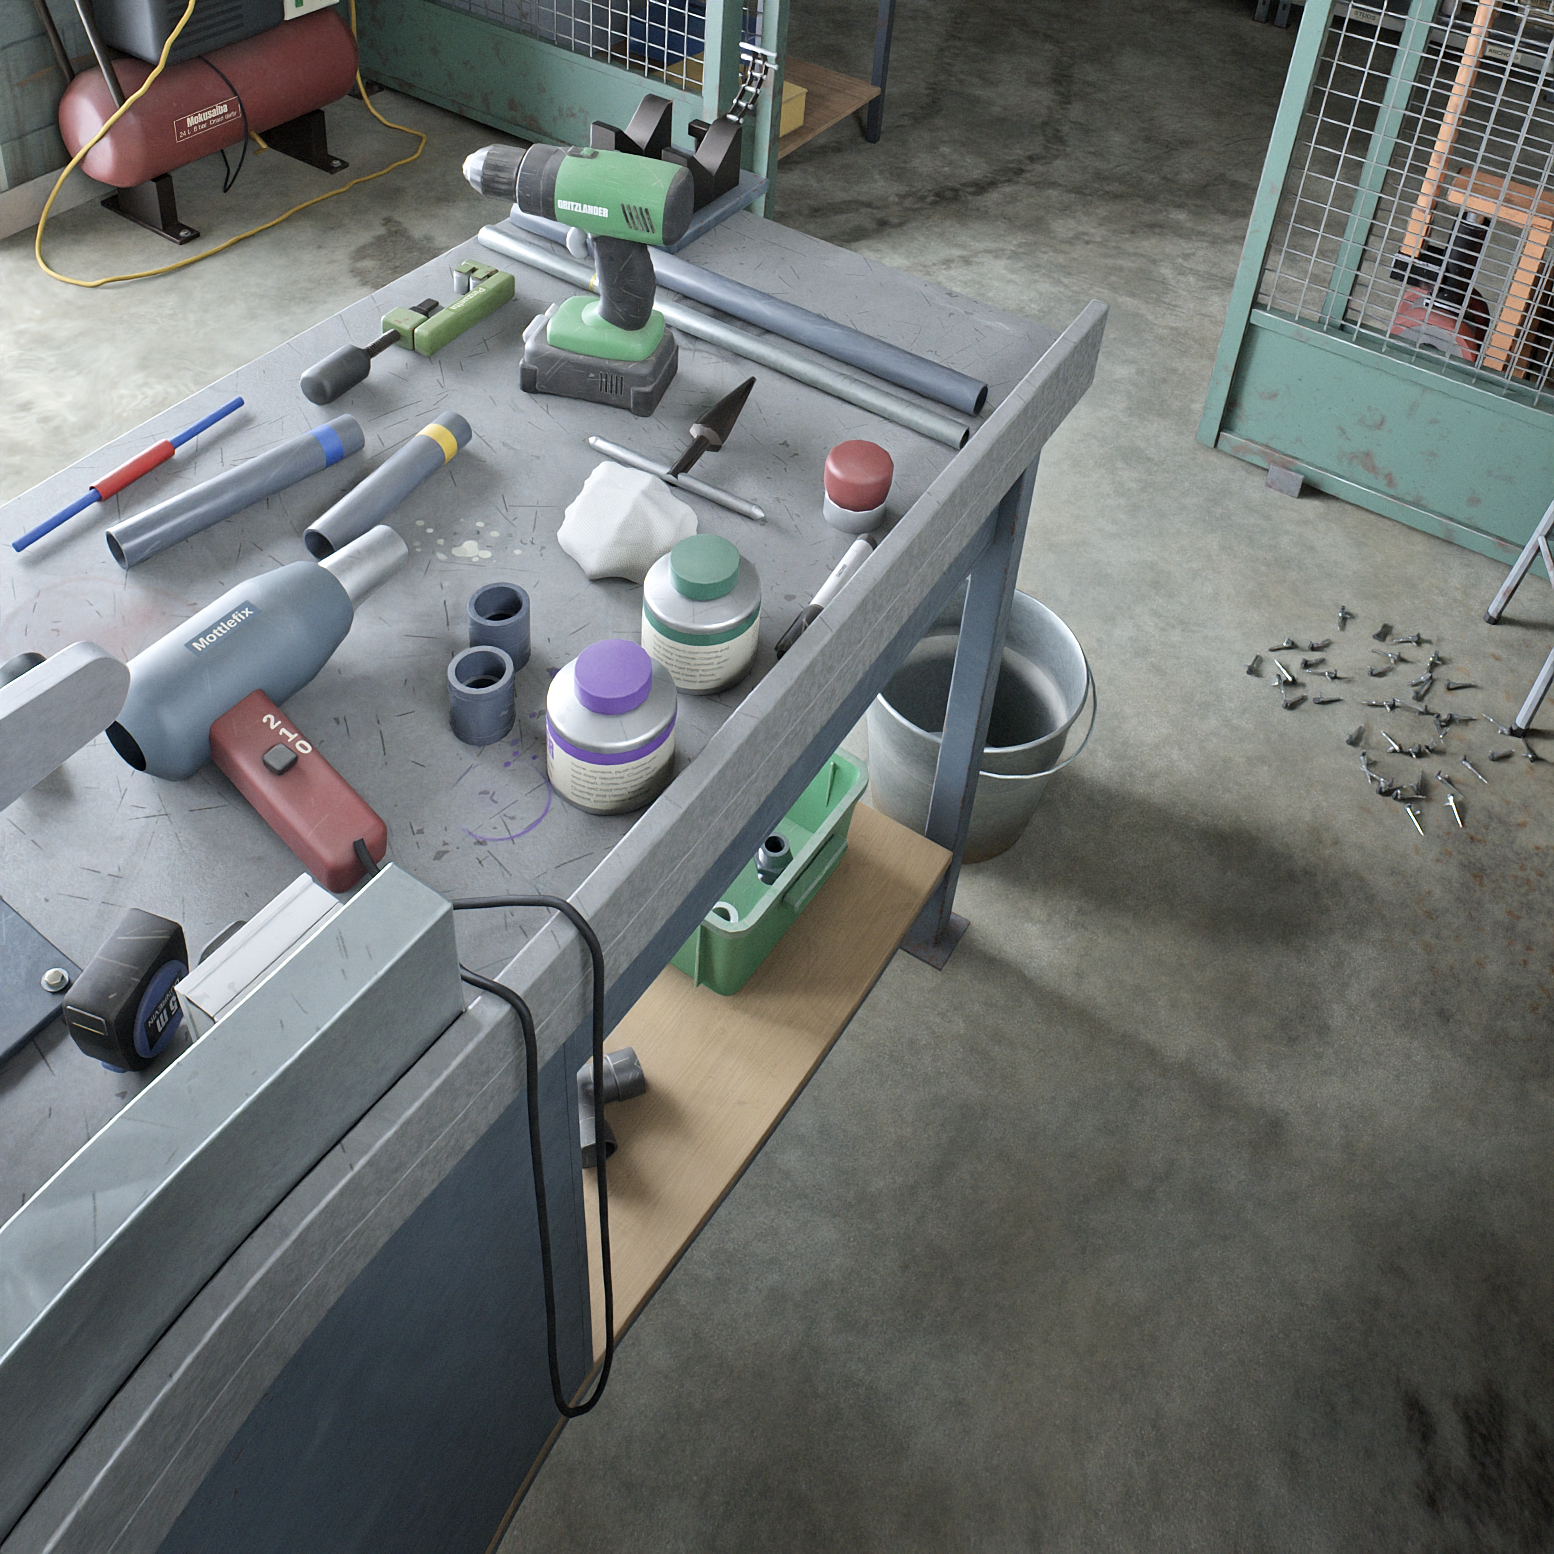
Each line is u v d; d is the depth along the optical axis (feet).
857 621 3.391
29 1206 1.776
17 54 9.371
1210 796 6.718
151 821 2.829
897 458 4.081
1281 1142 5.247
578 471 3.903
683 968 5.035
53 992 2.436
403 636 3.347
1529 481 8.039
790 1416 4.272
